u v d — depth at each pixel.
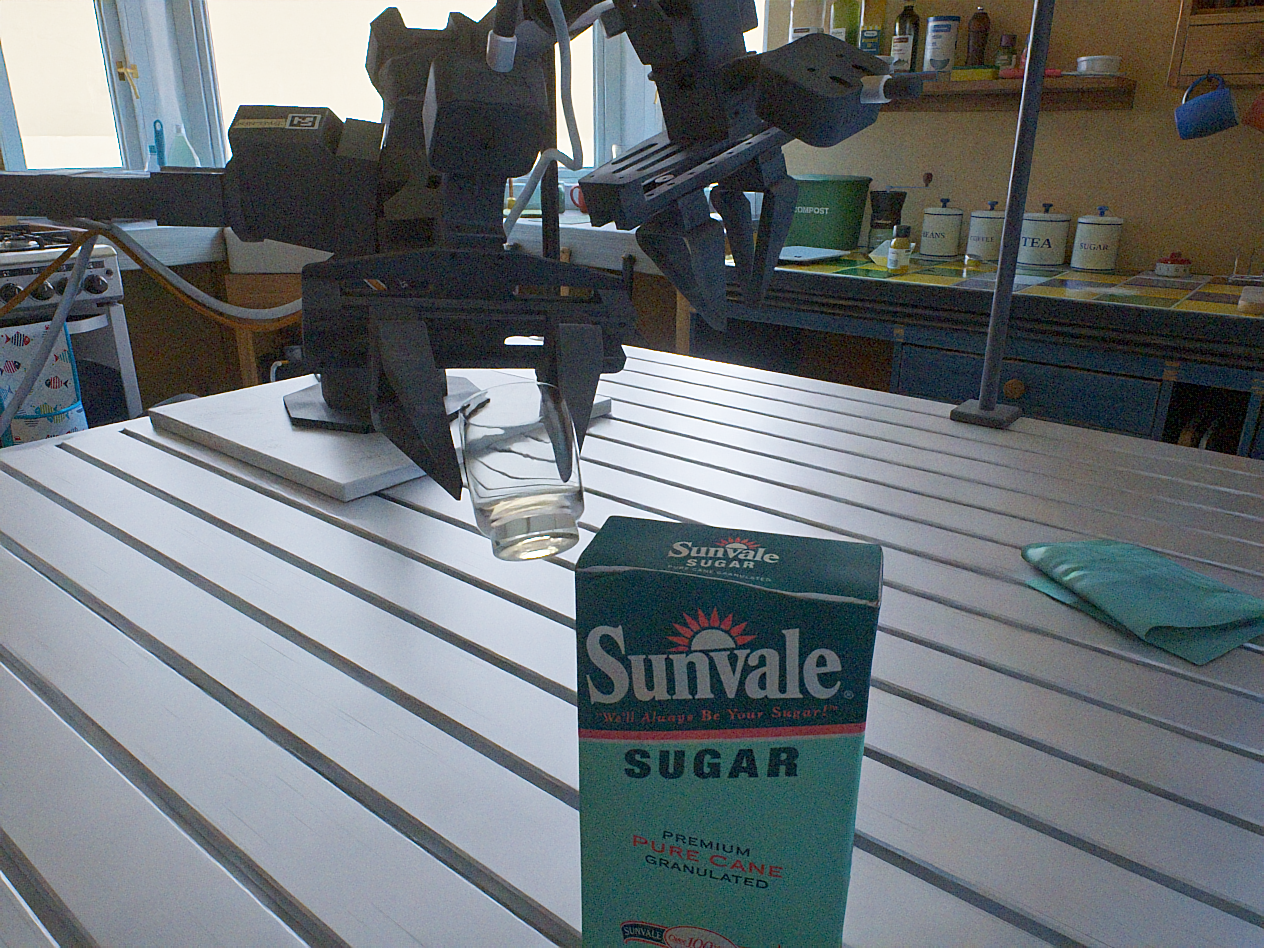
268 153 0.450
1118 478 0.842
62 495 0.786
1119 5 2.034
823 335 2.682
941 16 2.173
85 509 0.758
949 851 0.400
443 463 0.354
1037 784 0.442
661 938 0.308
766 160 0.505
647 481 0.827
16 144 2.603
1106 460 0.890
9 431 2.016
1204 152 2.010
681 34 0.432
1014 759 0.460
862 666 0.258
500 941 0.354
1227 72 1.762
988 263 2.117
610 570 0.269
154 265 0.516
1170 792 0.440
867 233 2.537
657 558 0.272
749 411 1.047
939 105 2.309
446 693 0.511
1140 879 0.385
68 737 0.471
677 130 0.484
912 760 0.459
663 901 0.302
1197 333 1.594
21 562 0.663
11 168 2.583
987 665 0.549
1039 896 0.377
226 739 0.471
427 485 0.814
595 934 0.319
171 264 2.484
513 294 0.430
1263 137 1.939
